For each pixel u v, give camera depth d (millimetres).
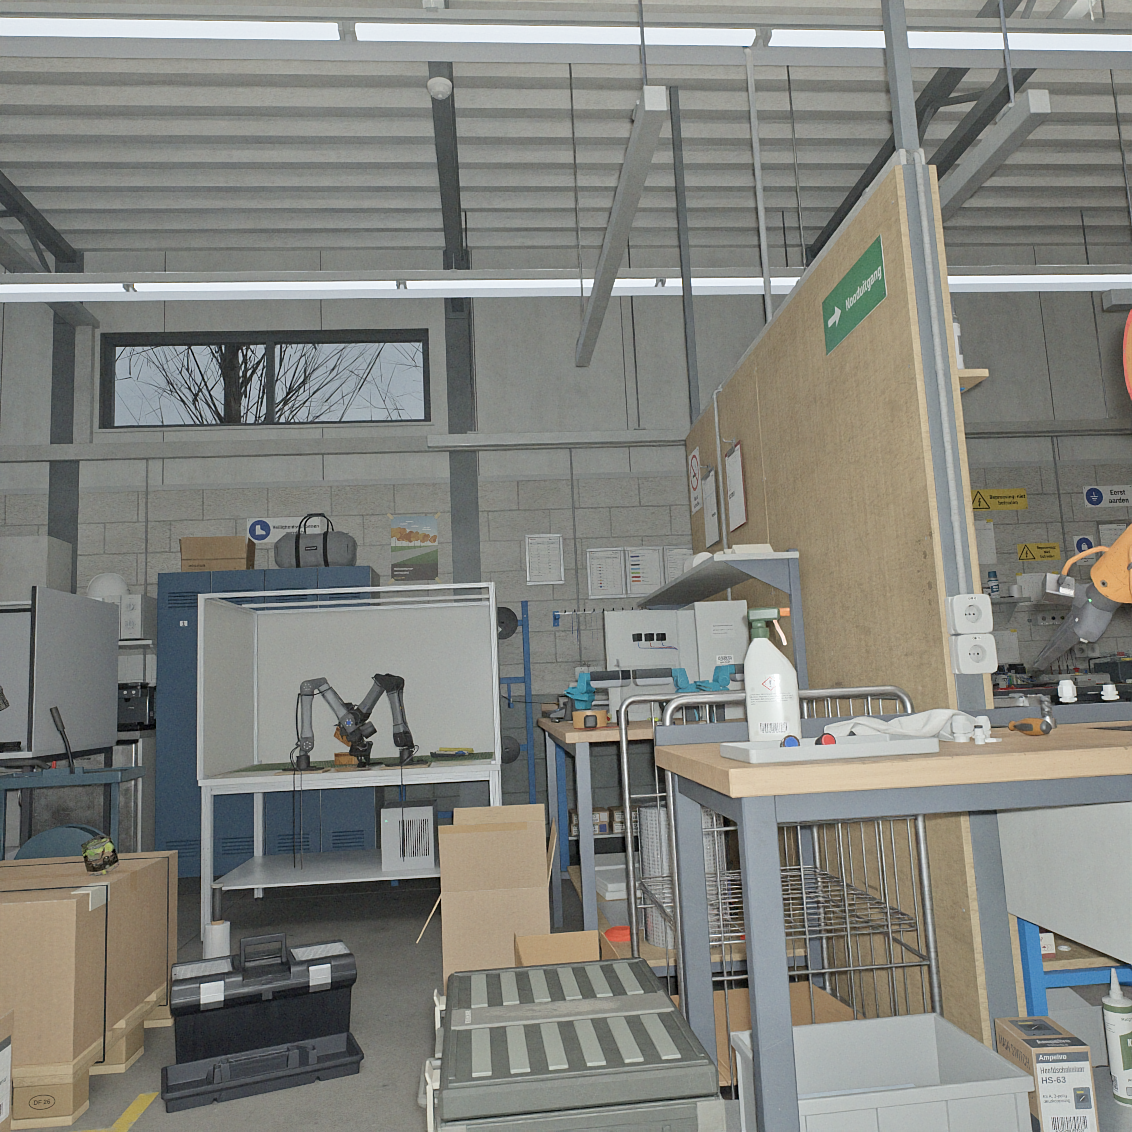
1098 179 5806
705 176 5582
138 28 3189
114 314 5996
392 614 5152
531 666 5908
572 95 4326
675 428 6203
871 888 2441
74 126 4796
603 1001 1575
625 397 6207
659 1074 1289
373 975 3460
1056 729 1818
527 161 5255
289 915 4505
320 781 4137
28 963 2383
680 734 1900
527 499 6054
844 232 2463
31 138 4821
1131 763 1364
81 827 3590
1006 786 1390
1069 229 6550
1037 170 5758
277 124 4883
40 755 3975
